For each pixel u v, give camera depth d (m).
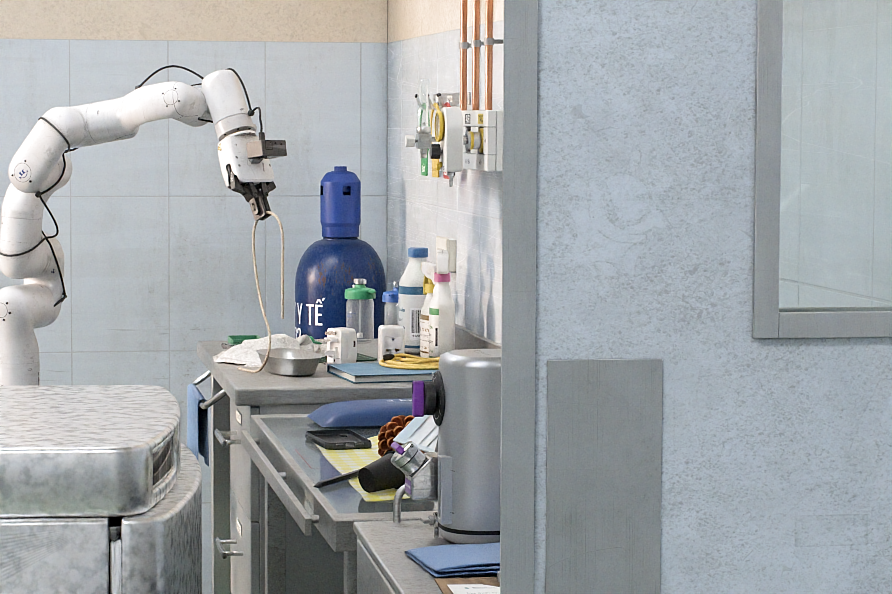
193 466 3.459
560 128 1.741
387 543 2.727
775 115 1.763
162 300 5.936
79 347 5.906
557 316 1.752
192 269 5.945
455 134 4.514
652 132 1.752
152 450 3.070
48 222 5.868
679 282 1.764
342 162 5.996
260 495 4.333
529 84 1.732
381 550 2.682
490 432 2.687
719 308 1.771
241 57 5.927
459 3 5.033
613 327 1.759
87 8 5.846
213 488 5.157
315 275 5.666
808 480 1.792
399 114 5.821
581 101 1.742
